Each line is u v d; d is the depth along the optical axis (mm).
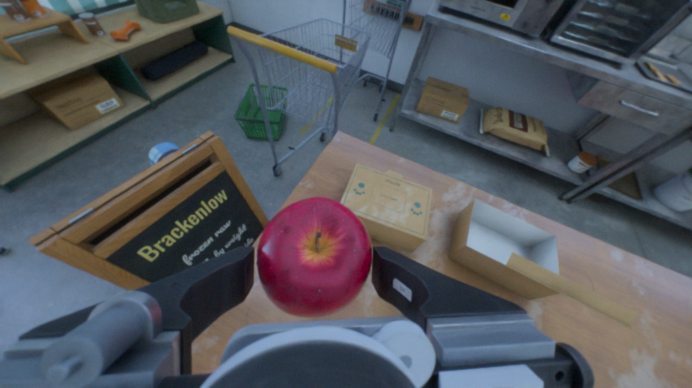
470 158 2013
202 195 752
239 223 932
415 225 416
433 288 101
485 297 95
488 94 2119
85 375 51
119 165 1485
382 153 610
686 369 406
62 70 1271
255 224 1014
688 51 1448
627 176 1800
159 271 717
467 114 1990
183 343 69
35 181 1347
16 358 59
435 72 2168
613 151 1982
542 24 1233
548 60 1252
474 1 1275
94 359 51
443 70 2128
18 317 993
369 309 389
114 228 651
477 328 79
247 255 131
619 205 1938
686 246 1779
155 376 58
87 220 526
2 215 1216
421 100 1839
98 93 1522
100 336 52
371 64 2362
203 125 1789
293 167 1677
